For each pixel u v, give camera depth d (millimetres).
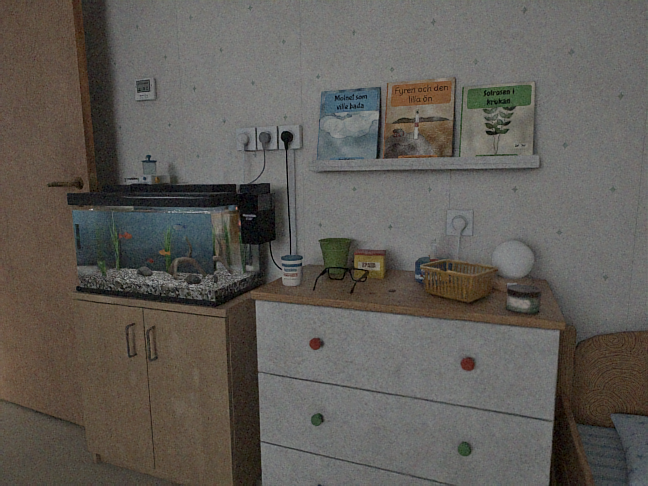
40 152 1844
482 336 1075
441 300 1175
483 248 1458
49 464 1740
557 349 1019
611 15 1245
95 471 1696
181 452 1541
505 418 1084
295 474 1331
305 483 1322
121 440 1640
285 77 1618
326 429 1270
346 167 1480
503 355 1064
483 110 1372
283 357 1286
